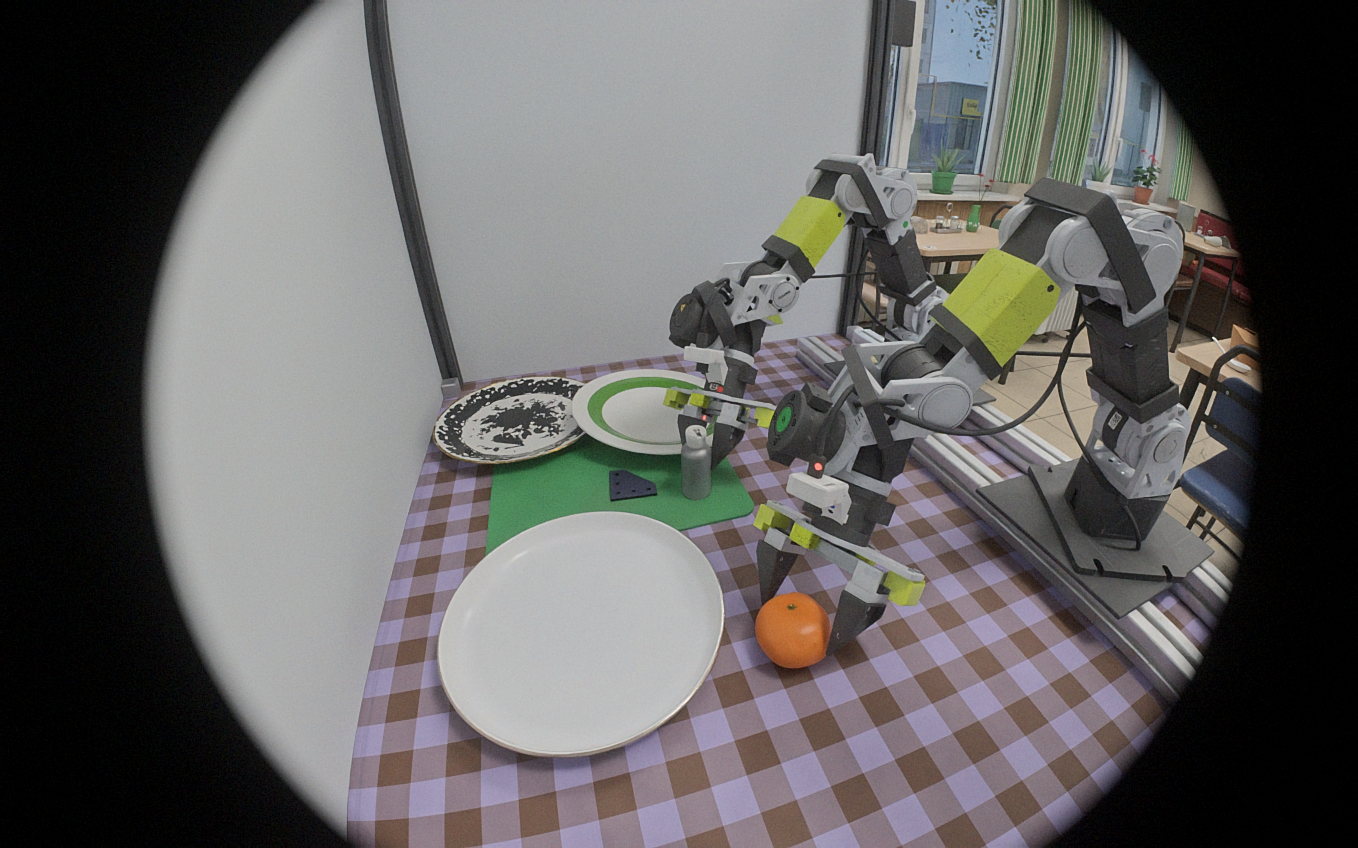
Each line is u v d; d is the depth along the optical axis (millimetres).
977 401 750
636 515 559
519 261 853
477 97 712
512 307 888
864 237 683
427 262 780
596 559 530
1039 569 506
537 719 378
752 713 391
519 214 816
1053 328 2969
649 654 432
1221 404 912
